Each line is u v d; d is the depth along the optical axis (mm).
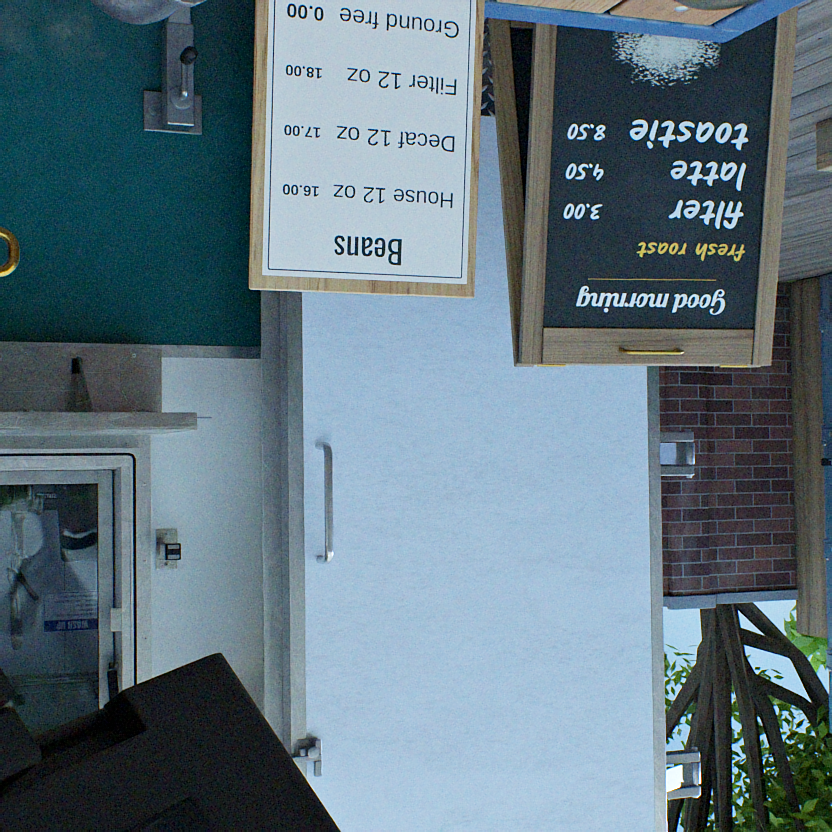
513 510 2754
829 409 7205
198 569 2666
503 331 2759
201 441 2678
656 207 2381
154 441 2645
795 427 7594
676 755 2982
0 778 94
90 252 2614
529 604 2761
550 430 2796
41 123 2591
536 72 2294
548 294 2372
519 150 2514
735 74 2365
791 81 2380
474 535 2715
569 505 2808
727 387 7484
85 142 2618
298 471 2566
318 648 2571
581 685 2805
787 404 7618
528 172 2327
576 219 2358
